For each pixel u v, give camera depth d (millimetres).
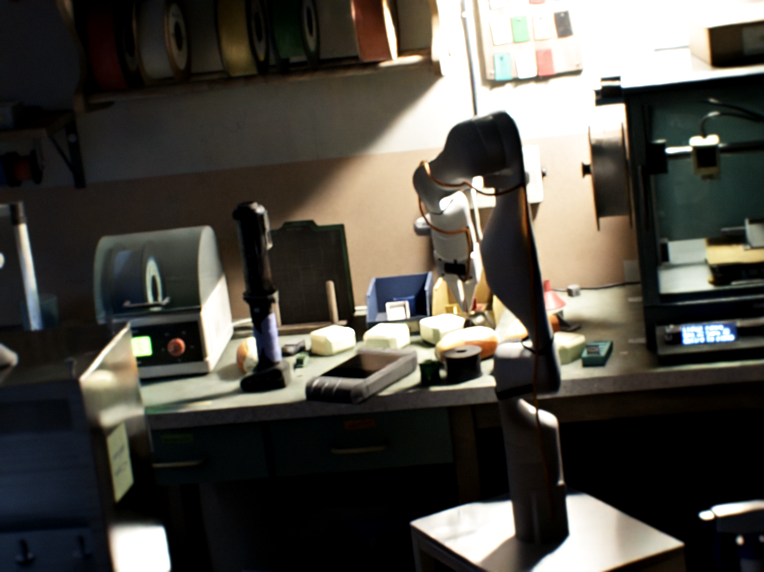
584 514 3351
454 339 3626
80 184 4138
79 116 4104
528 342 3558
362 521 4064
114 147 4112
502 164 2996
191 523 4291
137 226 4151
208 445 3604
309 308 3983
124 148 4110
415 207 4066
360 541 4069
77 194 4149
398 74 3998
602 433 4144
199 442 3605
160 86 3868
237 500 4287
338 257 3945
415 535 3407
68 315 4223
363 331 3941
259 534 4301
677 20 3901
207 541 4321
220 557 4327
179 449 3613
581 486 4180
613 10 3911
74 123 4104
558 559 3178
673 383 3450
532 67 3948
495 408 3547
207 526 4312
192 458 3615
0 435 2418
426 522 3408
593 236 4036
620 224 4022
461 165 2988
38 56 4082
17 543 2373
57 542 2359
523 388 3185
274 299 3602
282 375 3623
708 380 3441
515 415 3214
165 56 3840
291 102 4041
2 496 2439
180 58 3903
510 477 3254
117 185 4133
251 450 3596
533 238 3085
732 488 4140
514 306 3115
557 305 3922
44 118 4017
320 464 3587
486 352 3636
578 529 3290
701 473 4140
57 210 4164
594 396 3518
